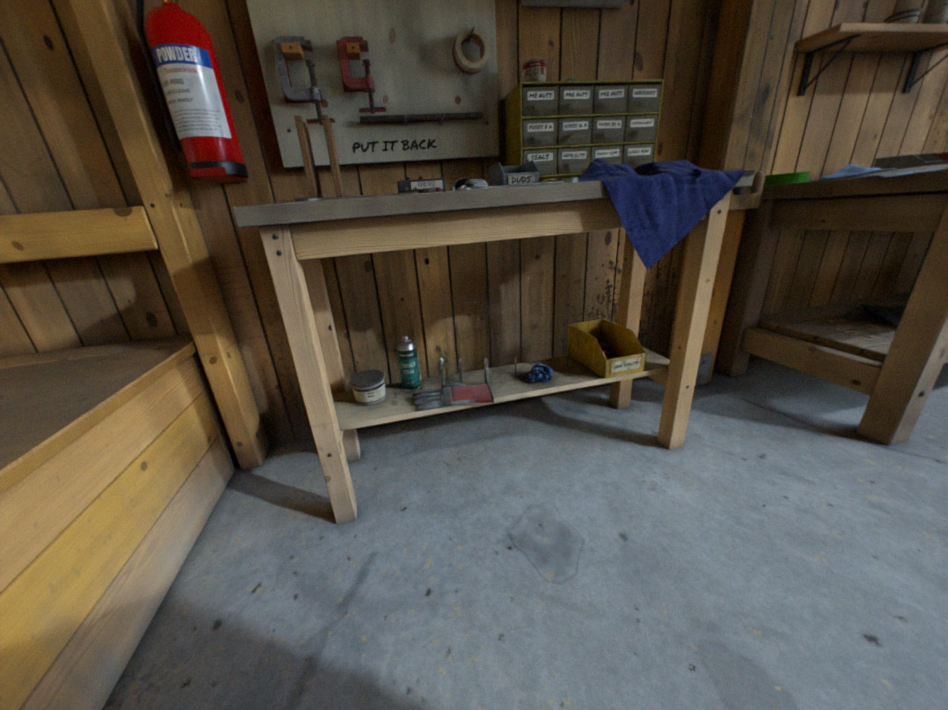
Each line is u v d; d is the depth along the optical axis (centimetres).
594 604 79.9
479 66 109.5
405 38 107.1
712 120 134.9
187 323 113.1
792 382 163.0
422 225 83.7
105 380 89.2
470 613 80.1
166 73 89.3
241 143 110.7
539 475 119.4
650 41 125.5
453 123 117.5
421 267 135.4
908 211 108.4
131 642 77.5
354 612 82.2
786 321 160.4
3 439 65.4
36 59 95.0
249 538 104.2
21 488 60.4
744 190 135.1
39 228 96.5
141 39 90.0
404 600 83.9
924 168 104.6
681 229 93.2
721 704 62.7
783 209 141.3
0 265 108.2
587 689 66.0
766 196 137.6
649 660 69.4
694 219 93.0
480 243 137.0
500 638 75.0
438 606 82.1
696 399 155.8
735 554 88.3
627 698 64.4
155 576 87.1
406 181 109.1
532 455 129.2
